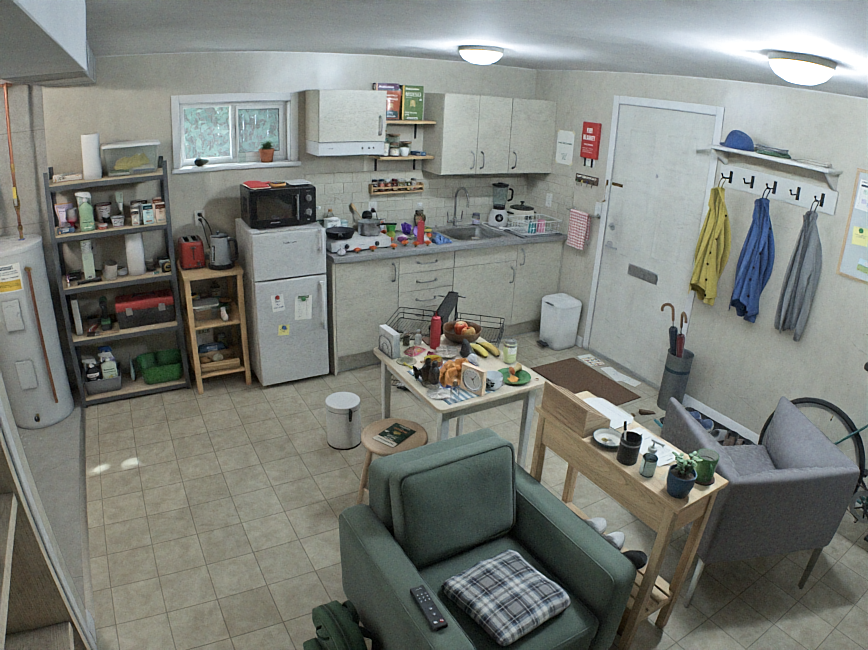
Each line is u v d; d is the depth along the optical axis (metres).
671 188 3.879
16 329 3.010
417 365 2.828
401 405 3.917
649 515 1.914
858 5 0.888
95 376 3.621
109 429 3.374
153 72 3.377
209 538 2.607
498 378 2.668
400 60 4.223
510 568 1.889
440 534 1.966
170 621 2.113
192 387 3.960
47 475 2.870
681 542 2.727
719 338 3.729
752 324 3.484
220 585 2.340
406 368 2.792
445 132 4.289
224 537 2.626
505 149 4.616
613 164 4.312
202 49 3.312
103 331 3.527
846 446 2.972
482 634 1.726
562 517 2.038
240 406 3.772
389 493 1.949
